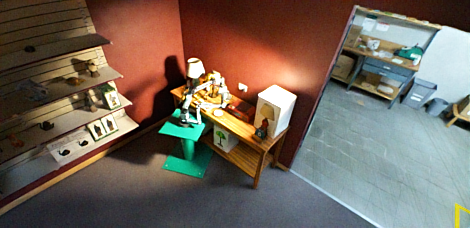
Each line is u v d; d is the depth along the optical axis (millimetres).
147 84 2731
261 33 1998
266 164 2570
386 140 3363
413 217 2370
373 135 3434
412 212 2418
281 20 1810
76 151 2147
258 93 2399
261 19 1927
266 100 1939
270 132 2105
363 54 3873
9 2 1427
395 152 3167
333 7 1513
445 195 2626
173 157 2761
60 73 1916
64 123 1998
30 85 1613
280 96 1981
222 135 2526
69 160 2088
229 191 2458
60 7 1694
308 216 2297
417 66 3595
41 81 1828
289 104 1953
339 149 3128
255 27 2009
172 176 2554
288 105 1946
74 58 1950
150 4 2278
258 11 1908
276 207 2350
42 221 2027
